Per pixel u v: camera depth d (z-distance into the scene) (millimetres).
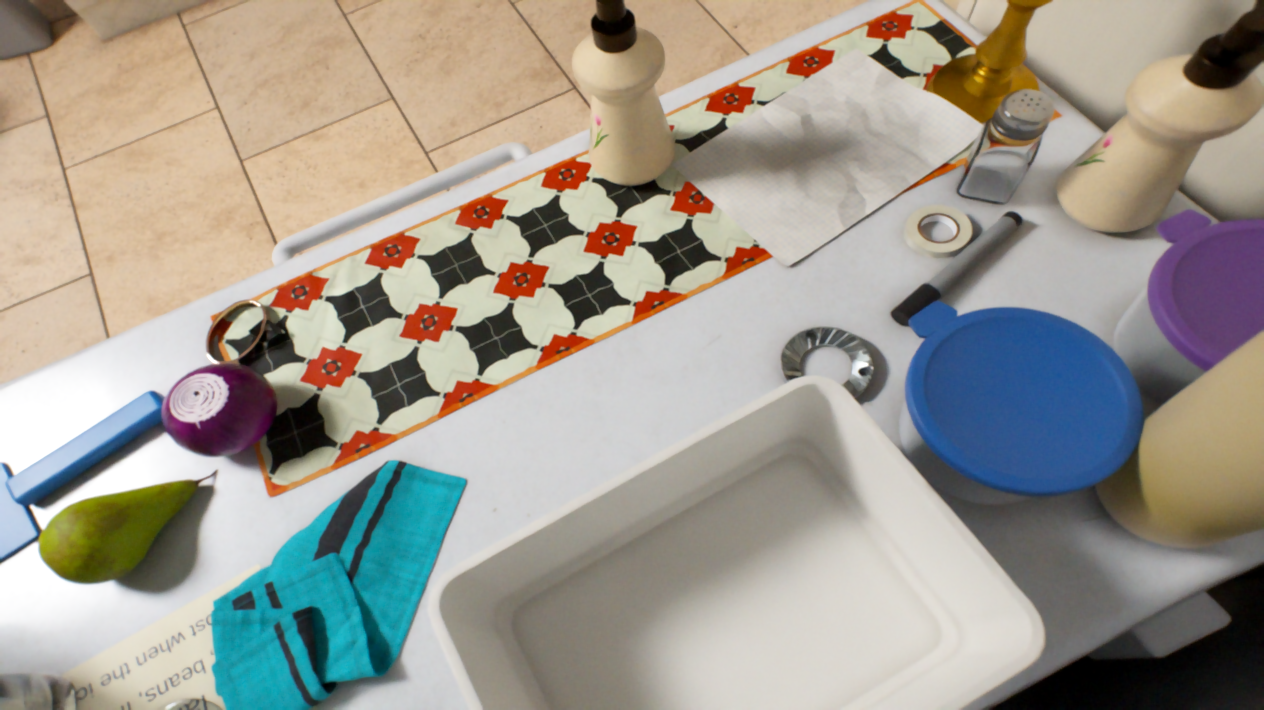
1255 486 359
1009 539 491
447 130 1857
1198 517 412
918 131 646
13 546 562
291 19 2107
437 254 645
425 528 536
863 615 478
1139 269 567
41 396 624
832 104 670
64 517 512
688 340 582
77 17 2205
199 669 510
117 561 516
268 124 1931
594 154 635
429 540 531
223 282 1718
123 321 1698
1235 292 464
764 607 486
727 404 554
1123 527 487
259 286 651
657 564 506
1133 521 462
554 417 565
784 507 513
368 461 565
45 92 2074
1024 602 383
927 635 469
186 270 1745
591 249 630
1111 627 464
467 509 540
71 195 1896
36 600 546
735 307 590
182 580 540
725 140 666
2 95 2083
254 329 622
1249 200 636
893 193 619
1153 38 637
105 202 1869
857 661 467
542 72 1911
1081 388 448
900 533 470
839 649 471
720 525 513
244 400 544
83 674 518
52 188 1909
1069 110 641
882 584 485
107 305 1724
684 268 611
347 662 488
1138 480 434
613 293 608
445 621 414
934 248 585
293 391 599
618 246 628
